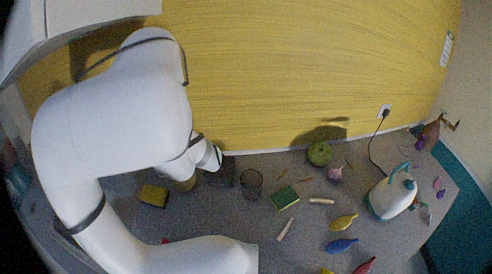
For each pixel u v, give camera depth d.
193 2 0.292
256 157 0.587
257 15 0.344
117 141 0.059
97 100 0.053
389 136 0.739
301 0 0.339
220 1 0.306
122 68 0.071
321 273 0.210
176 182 0.382
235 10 0.327
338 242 0.302
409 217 0.319
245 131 0.537
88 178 0.053
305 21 0.372
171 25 0.307
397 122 0.763
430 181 0.431
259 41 0.382
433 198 0.349
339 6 0.359
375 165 0.559
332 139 0.670
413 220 0.303
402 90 0.612
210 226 0.336
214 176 0.429
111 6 0.113
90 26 0.094
